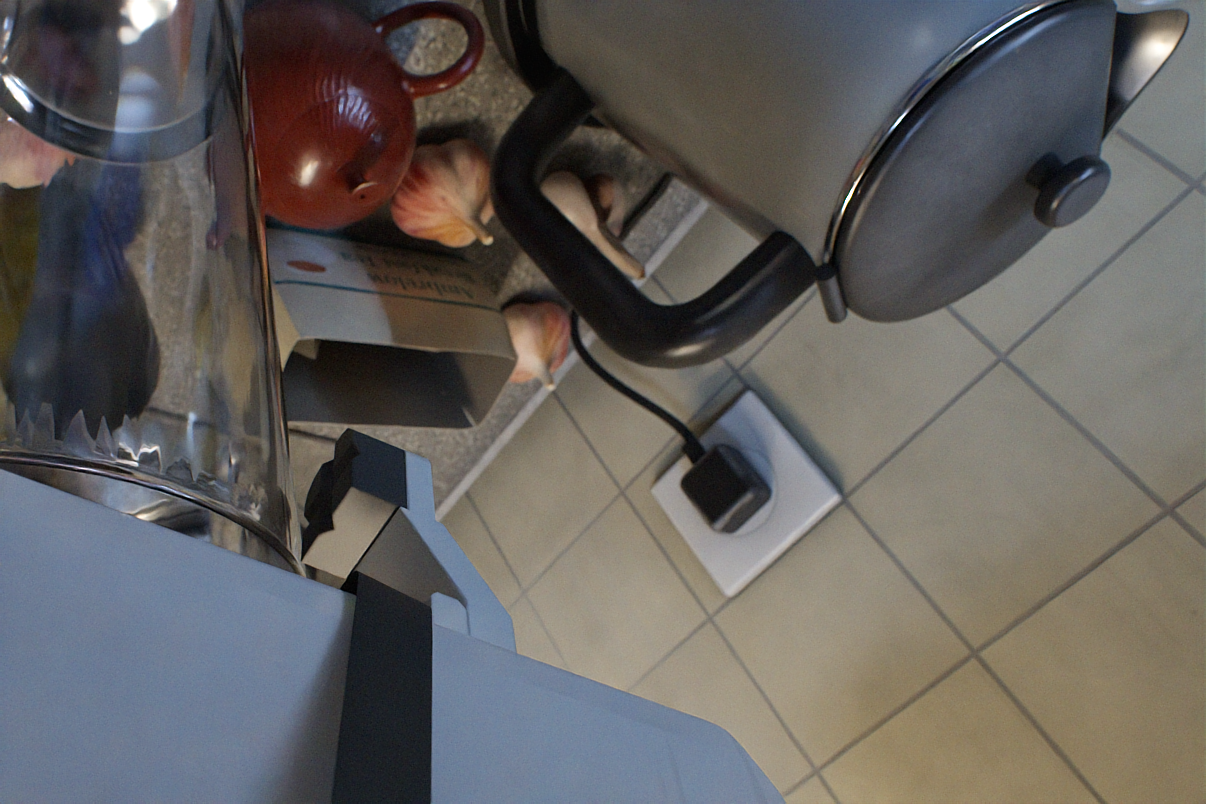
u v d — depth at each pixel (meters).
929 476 0.492
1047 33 0.287
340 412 0.504
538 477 0.670
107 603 0.096
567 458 0.655
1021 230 0.353
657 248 0.619
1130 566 0.428
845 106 0.310
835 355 0.534
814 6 0.316
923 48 0.296
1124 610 0.428
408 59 0.451
